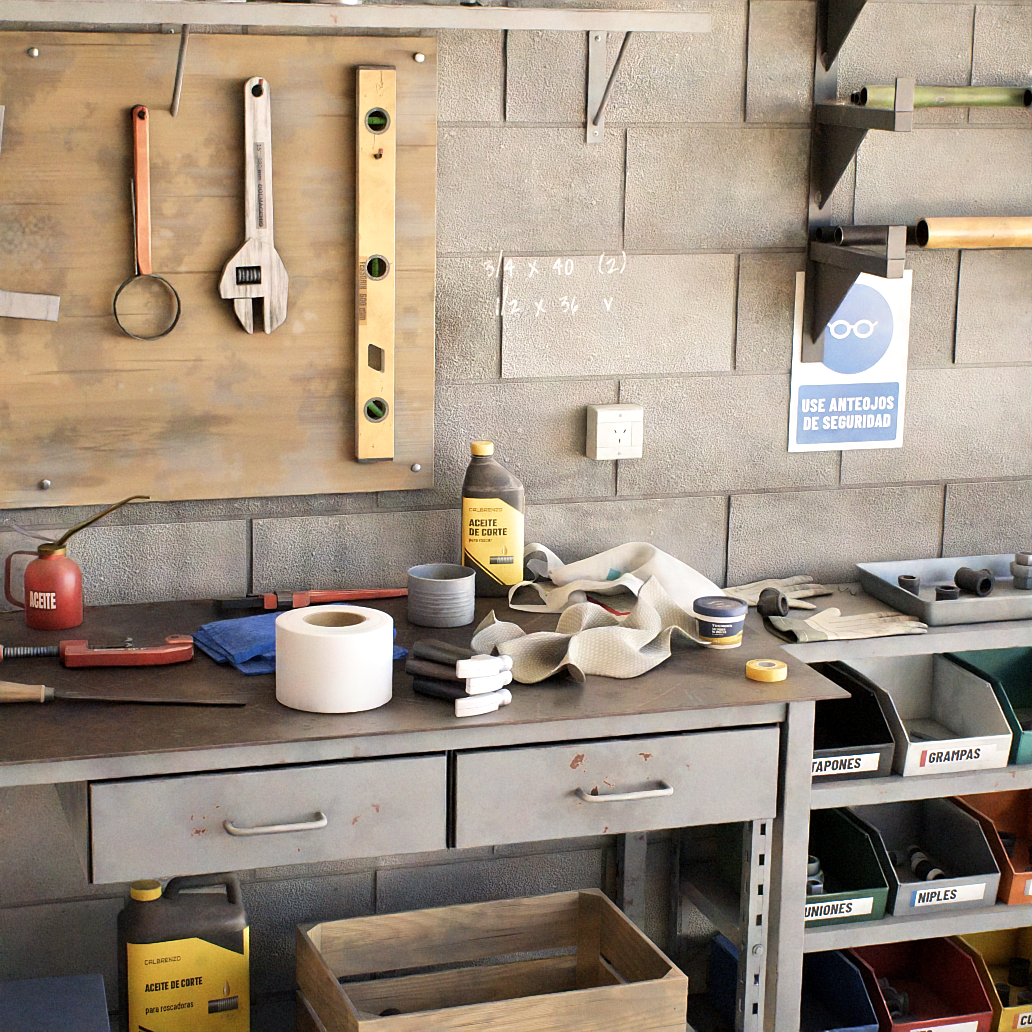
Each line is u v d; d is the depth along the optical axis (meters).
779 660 3.152
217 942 3.316
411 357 3.428
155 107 3.230
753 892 3.452
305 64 3.282
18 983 3.178
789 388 3.657
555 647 3.076
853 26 3.553
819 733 3.713
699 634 3.215
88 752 2.706
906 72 3.598
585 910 3.552
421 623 3.288
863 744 3.598
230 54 3.246
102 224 3.243
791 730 3.026
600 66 3.435
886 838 3.842
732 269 3.579
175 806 2.779
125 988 3.307
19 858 3.428
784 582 3.687
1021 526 3.848
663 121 3.490
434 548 3.527
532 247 3.471
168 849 2.788
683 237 3.544
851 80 3.572
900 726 3.519
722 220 3.558
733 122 3.531
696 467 3.636
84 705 2.889
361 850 2.869
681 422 3.611
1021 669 3.851
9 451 3.272
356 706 2.878
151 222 3.264
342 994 3.162
